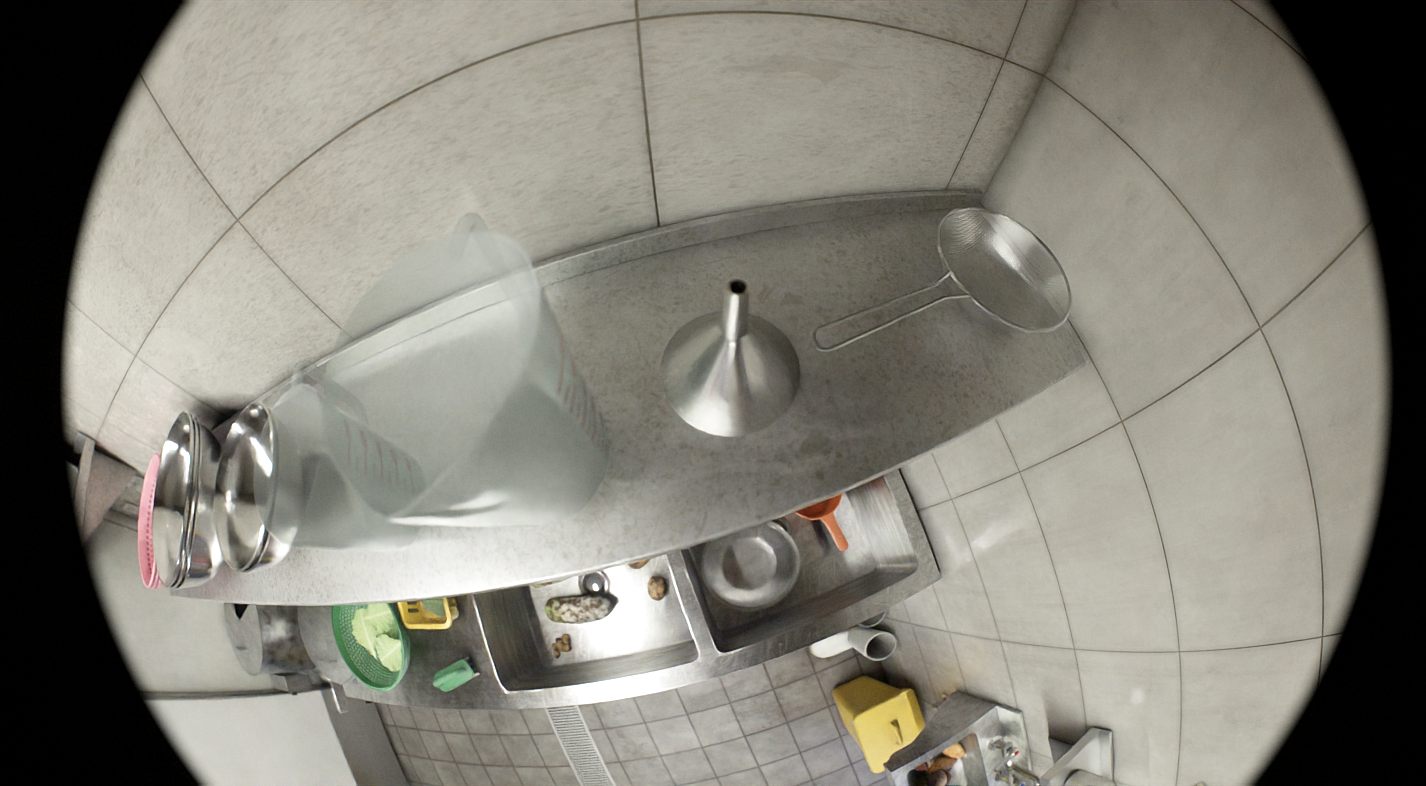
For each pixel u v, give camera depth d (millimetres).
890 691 1083
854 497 1170
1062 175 330
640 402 335
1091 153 272
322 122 130
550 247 360
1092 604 381
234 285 160
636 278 394
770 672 1404
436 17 123
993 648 653
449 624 668
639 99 255
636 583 1076
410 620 665
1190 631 172
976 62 264
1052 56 243
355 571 239
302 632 643
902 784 524
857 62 263
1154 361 274
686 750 1207
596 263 389
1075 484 435
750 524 295
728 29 216
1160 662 207
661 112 273
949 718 680
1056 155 325
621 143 288
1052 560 487
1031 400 513
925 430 331
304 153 138
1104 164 261
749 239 423
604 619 1018
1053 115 297
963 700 733
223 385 218
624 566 1098
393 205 232
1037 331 309
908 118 334
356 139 163
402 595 239
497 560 268
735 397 304
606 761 1145
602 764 1133
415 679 627
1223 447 175
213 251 117
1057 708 407
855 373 354
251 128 83
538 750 1126
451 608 750
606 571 1087
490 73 184
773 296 388
